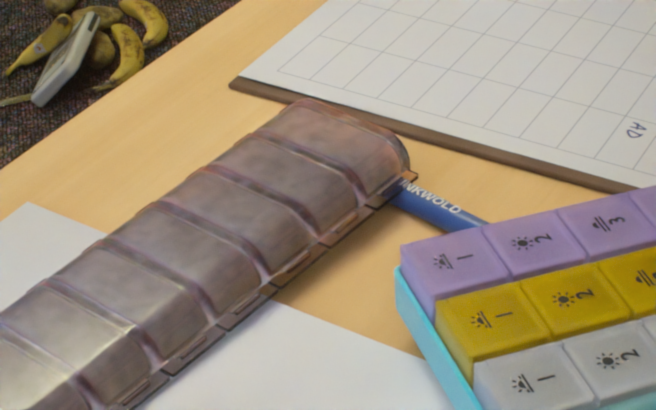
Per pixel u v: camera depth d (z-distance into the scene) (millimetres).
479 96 624
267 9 706
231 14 704
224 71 659
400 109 618
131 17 2630
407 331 505
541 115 610
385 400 473
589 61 645
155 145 611
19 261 544
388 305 518
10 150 2282
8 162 2254
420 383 479
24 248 551
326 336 501
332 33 674
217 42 682
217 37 686
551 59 648
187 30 2577
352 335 500
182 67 664
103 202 579
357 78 640
